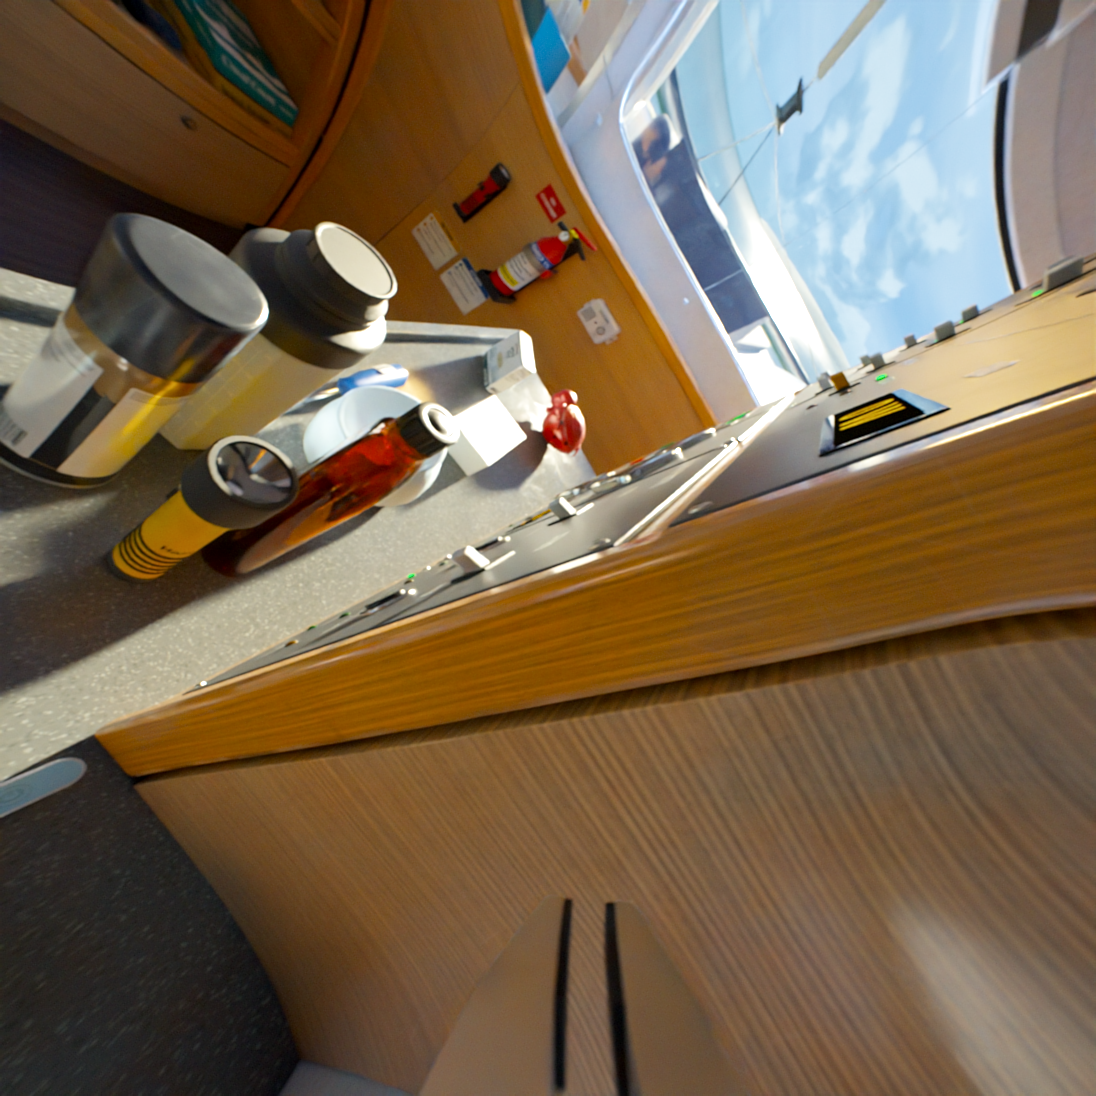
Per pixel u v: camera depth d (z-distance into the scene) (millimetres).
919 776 118
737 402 1494
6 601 315
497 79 1389
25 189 1428
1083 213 1165
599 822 166
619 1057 89
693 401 1478
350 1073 328
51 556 336
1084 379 103
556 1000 91
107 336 255
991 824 117
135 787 321
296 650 256
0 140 1457
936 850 124
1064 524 91
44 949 294
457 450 678
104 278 241
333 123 1590
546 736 160
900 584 104
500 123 1412
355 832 232
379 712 189
